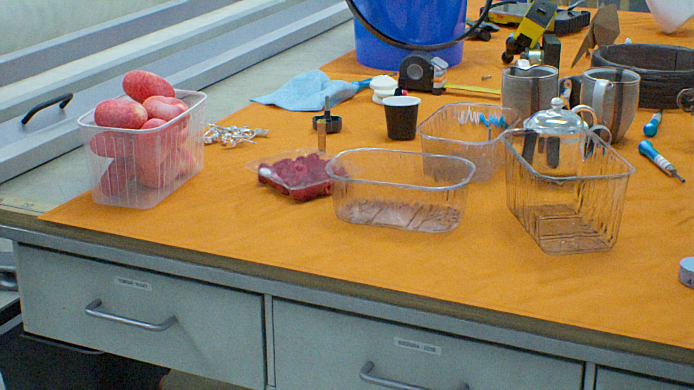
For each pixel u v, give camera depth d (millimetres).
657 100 1772
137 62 2036
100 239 1339
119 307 1402
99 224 1340
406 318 1178
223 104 1838
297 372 1312
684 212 1370
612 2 5901
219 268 1274
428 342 1215
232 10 2599
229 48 2118
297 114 1776
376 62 2045
